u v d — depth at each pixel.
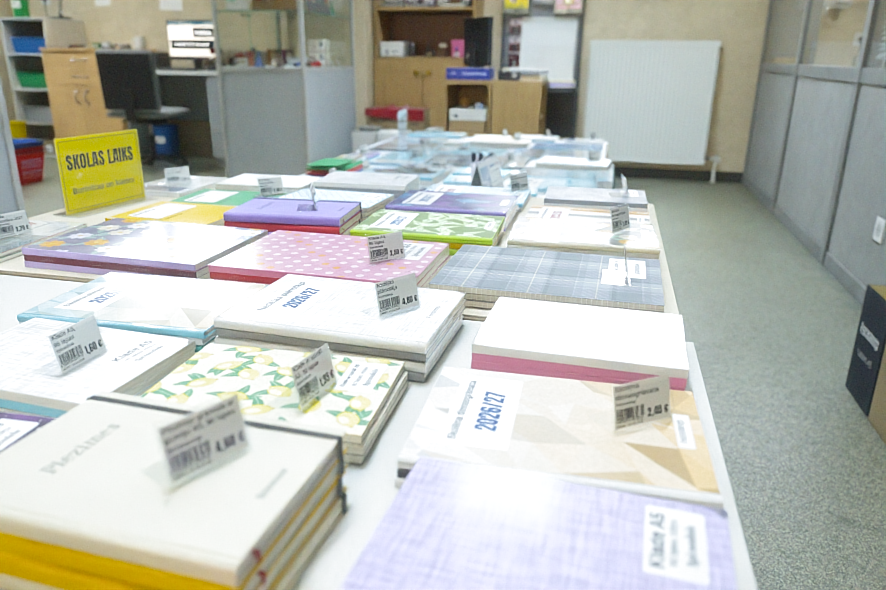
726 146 5.189
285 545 0.426
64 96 5.729
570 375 0.693
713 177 5.208
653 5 5.010
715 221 4.008
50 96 5.760
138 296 0.871
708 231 3.777
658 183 5.175
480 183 2.146
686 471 0.519
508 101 4.602
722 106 5.111
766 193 4.456
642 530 0.433
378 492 0.534
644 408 0.575
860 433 1.764
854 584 1.258
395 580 0.390
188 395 0.618
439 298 0.826
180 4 5.836
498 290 0.892
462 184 2.513
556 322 0.768
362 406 0.603
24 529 0.404
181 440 0.433
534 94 4.550
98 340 0.691
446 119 4.750
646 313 0.798
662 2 4.991
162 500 0.421
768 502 1.487
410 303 0.784
